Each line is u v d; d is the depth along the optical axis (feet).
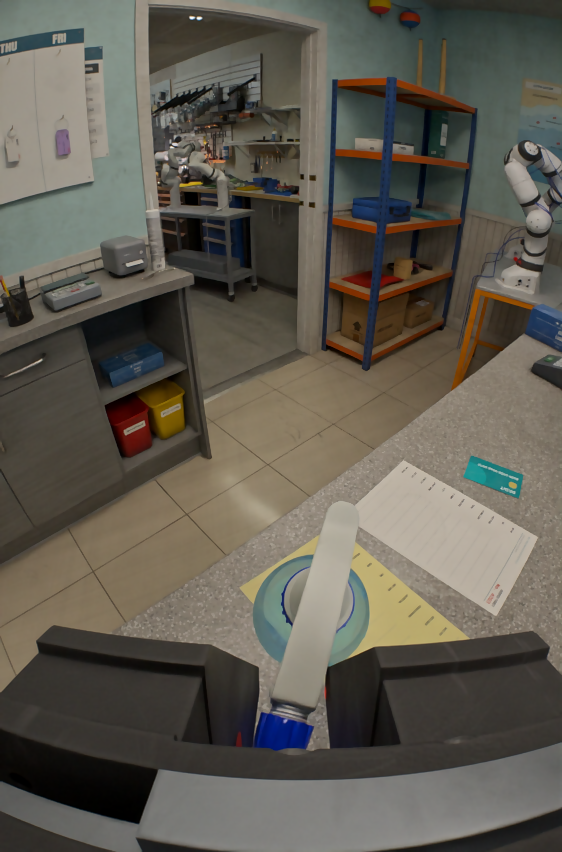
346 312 8.771
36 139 3.474
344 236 8.019
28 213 3.967
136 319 5.759
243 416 7.355
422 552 1.503
